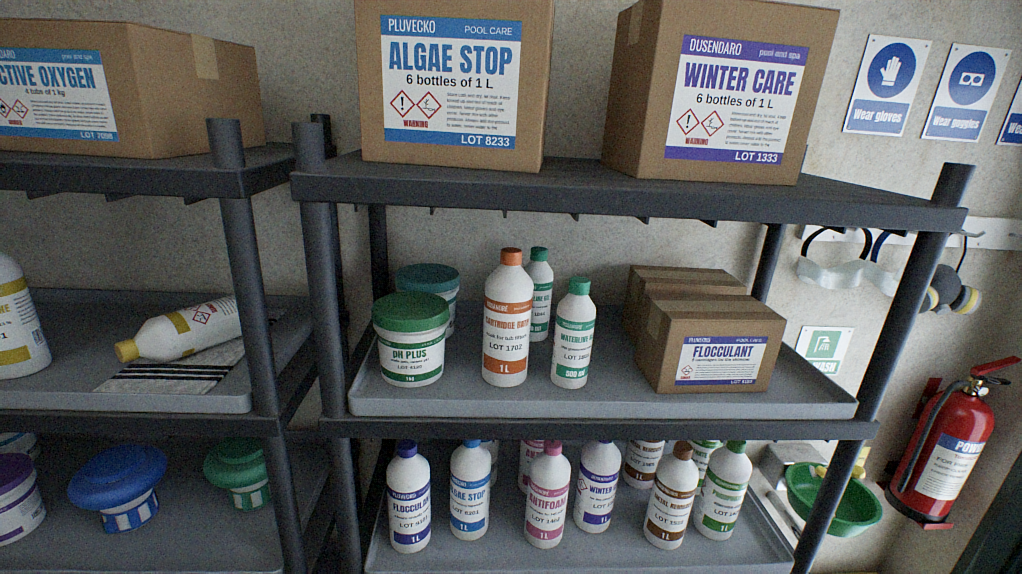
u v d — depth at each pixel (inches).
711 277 39.55
